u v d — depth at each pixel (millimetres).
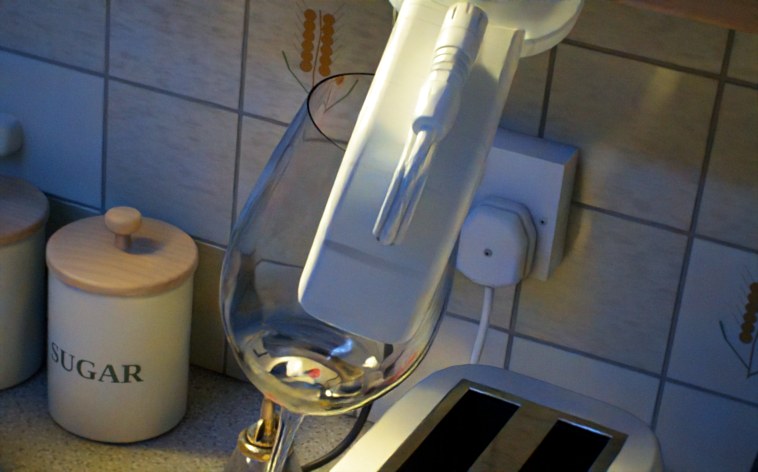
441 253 479
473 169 469
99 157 1342
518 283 1239
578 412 1027
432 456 1011
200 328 1368
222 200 1312
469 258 1175
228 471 1161
